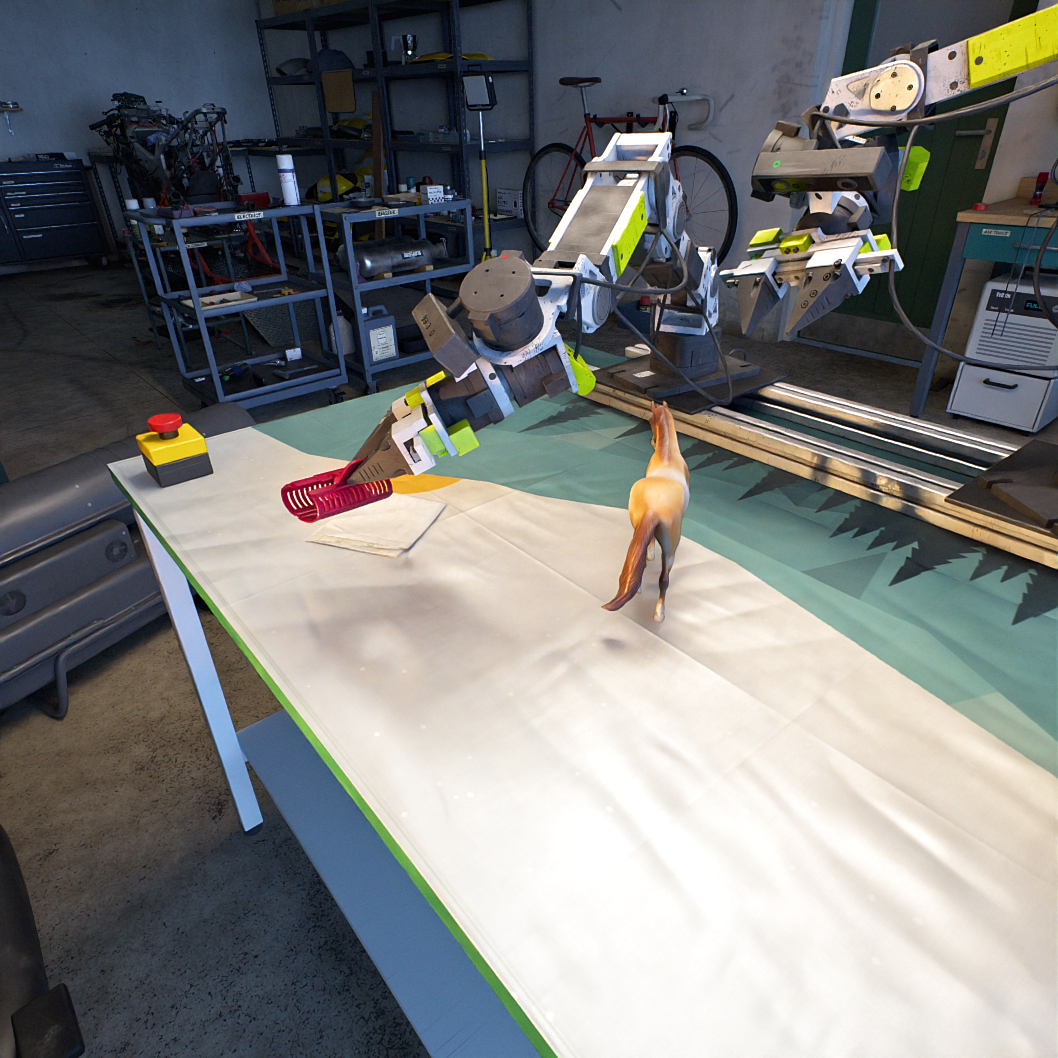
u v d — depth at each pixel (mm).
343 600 729
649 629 675
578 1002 399
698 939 427
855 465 870
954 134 3252
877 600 704
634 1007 396
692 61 3860
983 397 2935
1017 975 407
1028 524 729
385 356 3451
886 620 677
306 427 1130
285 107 7245
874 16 3320
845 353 3889
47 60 6142
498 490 927
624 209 727
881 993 400
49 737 1648
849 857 469
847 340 3916
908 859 468
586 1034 386
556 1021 391
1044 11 614
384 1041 1095
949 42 4201
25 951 986
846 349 3932
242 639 680
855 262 692
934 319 2899
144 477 989
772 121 3650
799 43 3434
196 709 1708
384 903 1036
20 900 1061
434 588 742
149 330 4675
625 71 4185
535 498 905
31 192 5980
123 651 1901
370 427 1123
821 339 4024
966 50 654
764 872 462
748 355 3914
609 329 4442
